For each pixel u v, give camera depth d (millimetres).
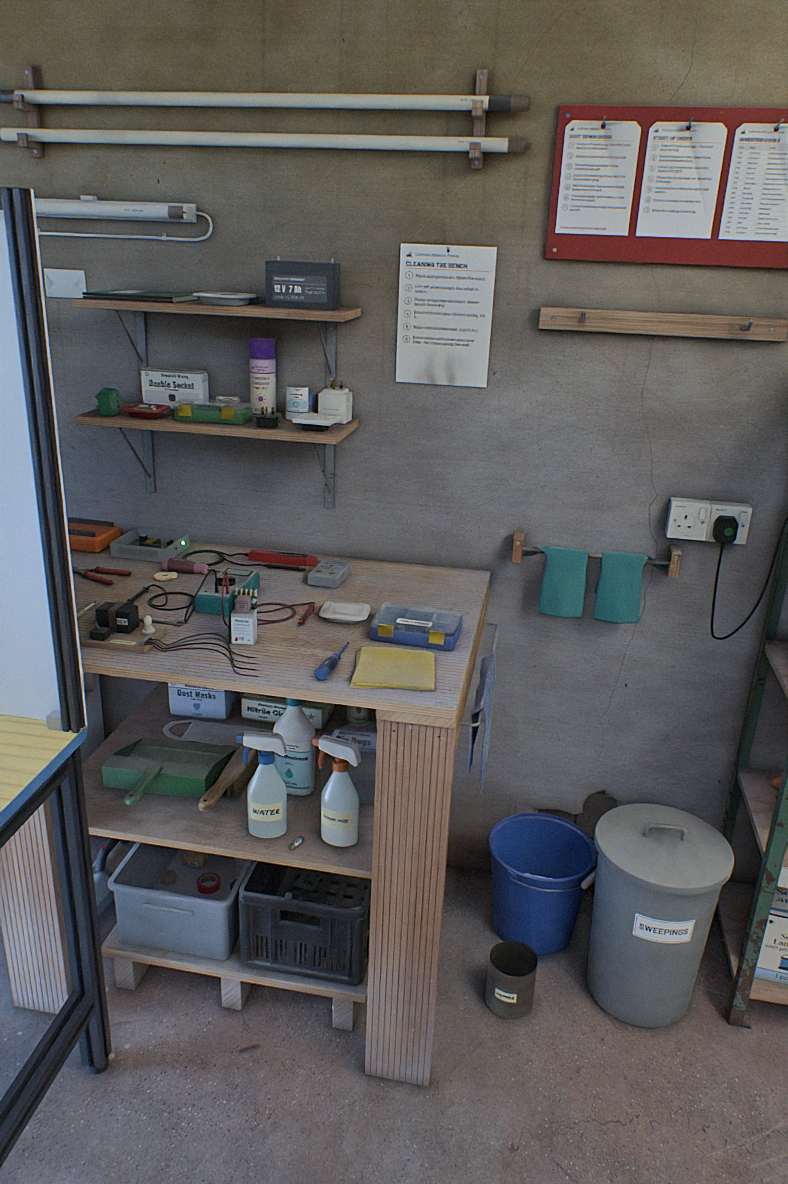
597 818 2385
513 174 1852
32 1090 1566
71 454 2275
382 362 2042
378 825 1640
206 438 2190
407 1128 1767
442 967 2162
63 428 2253
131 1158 1688
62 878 1669
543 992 2102
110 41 1906
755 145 1738
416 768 1580
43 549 1452
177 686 2223
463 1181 1670
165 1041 1935
